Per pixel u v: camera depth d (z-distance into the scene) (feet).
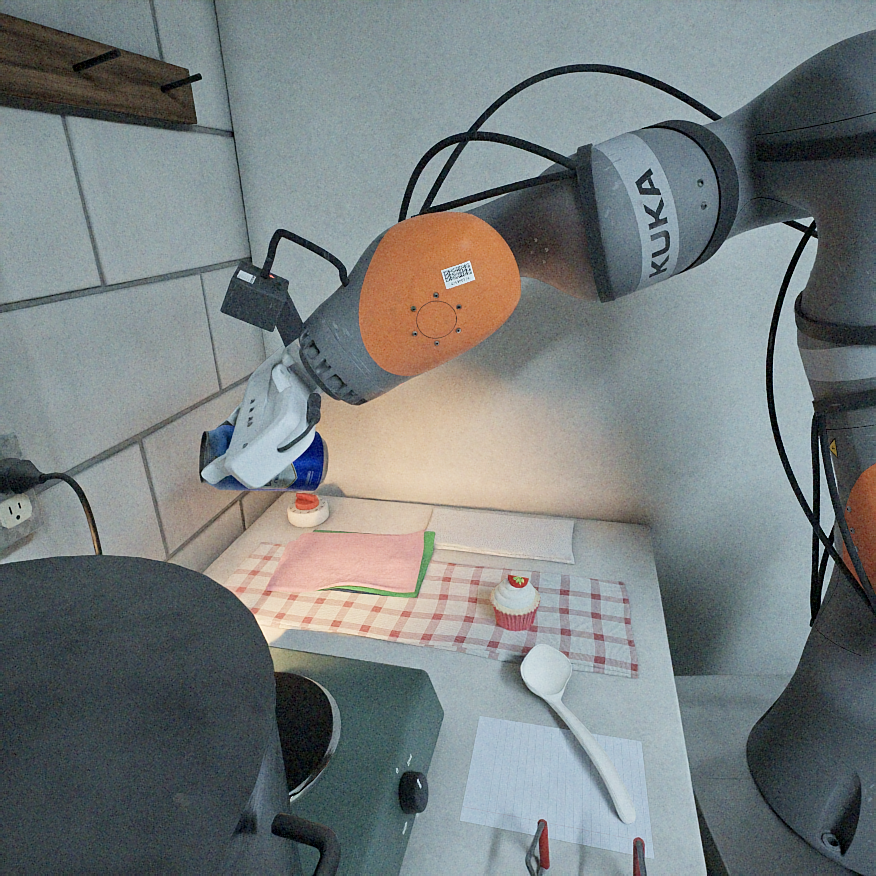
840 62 1.546
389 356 1.718
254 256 3.552
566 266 1.774
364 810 1.676
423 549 3.304
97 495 2.534
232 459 1.649
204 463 1.997
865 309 1.729
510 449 3.633
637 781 2.006
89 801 0.758
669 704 2.300
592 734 2.182
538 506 3.733
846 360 1.822
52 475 1.848
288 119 3.217
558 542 3.308
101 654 0.988
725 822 2.364
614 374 3.319
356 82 3.072
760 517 3.431
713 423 3.294
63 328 2.319
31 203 2.161
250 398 1.971
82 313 2.401
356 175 3.243
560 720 2.244
